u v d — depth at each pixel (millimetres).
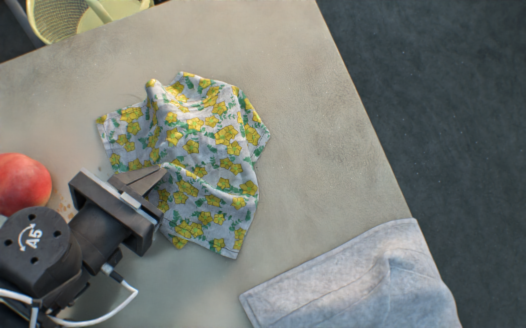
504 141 1400
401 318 577
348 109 648
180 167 584
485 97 1431
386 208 618
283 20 679
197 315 591
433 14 1494
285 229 614
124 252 608
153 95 613
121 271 603
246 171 615
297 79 658
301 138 640
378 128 1411
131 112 648
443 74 1448
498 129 1408
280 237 611
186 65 664
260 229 614
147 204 477
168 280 600
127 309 593
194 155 599
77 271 417
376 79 1446
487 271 1317
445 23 1487
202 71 662
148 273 602
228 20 679
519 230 1341
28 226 378
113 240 473
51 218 385
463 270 1318
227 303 594
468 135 1405
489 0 1506
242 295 593
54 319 424
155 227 486
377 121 1416
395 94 1435
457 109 1423
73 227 457
